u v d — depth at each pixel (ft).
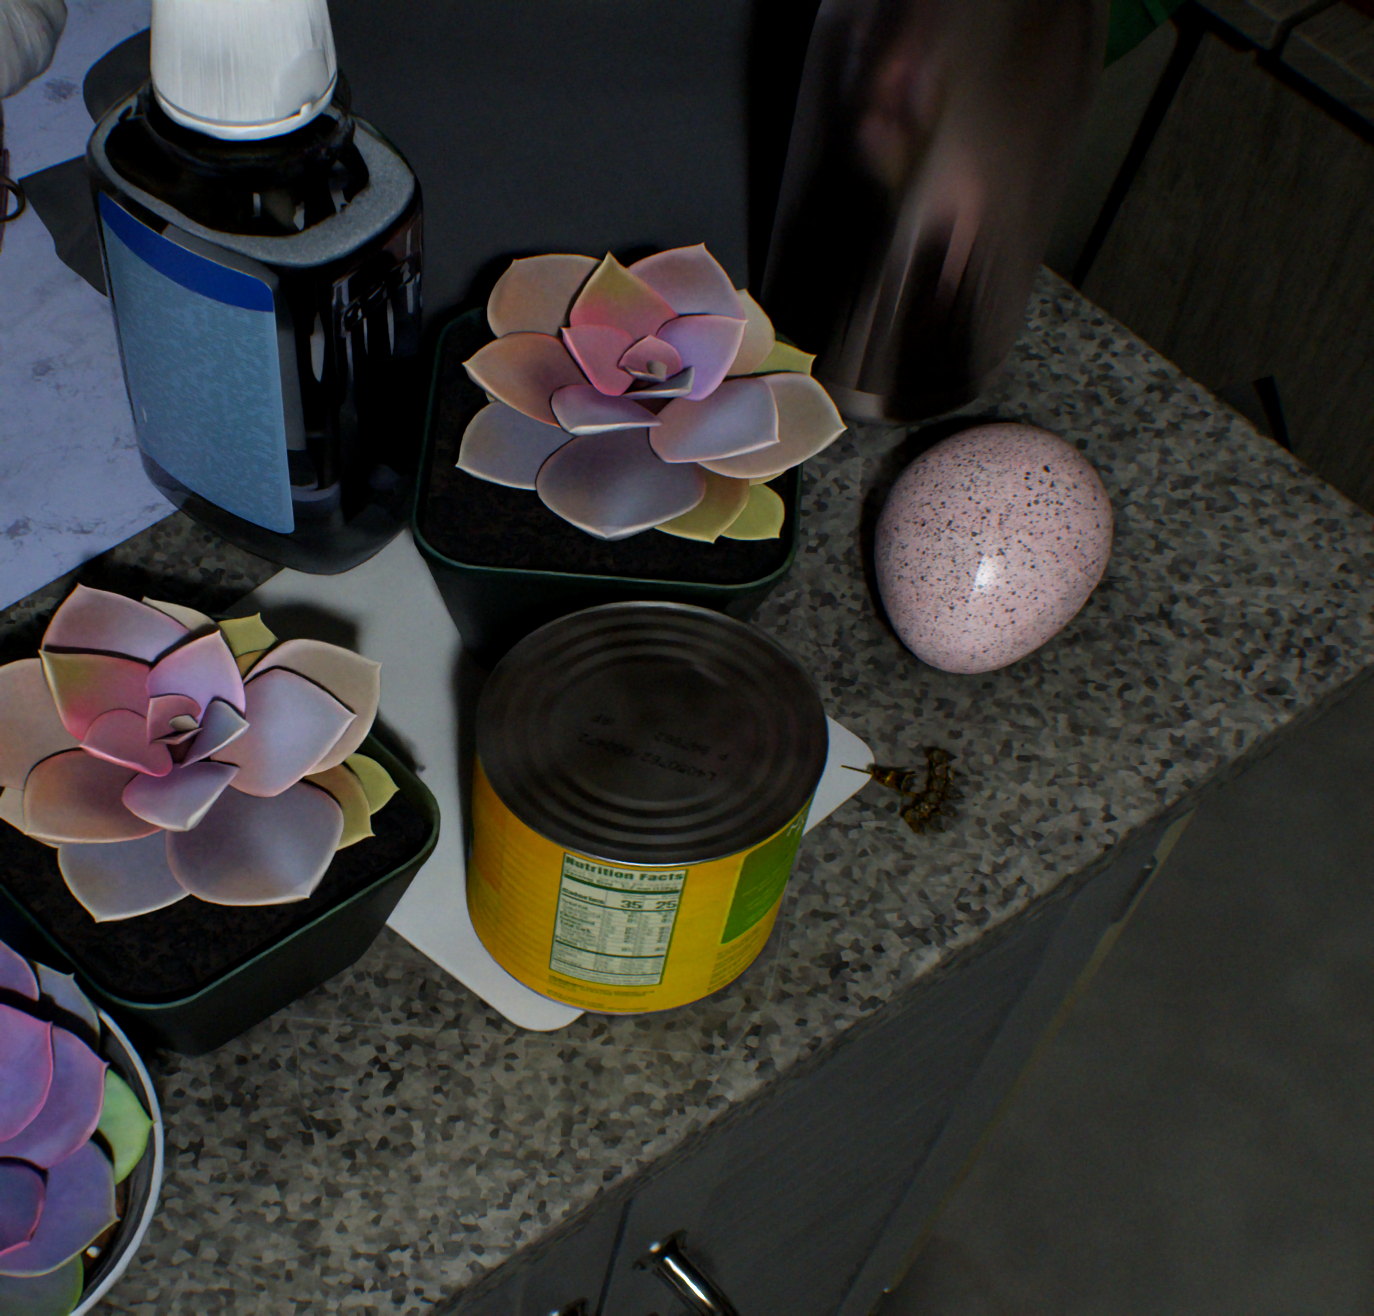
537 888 2.239
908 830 2.524
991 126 2.295
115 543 2.659
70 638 2.228
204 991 2.141
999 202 2.391
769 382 2.361
